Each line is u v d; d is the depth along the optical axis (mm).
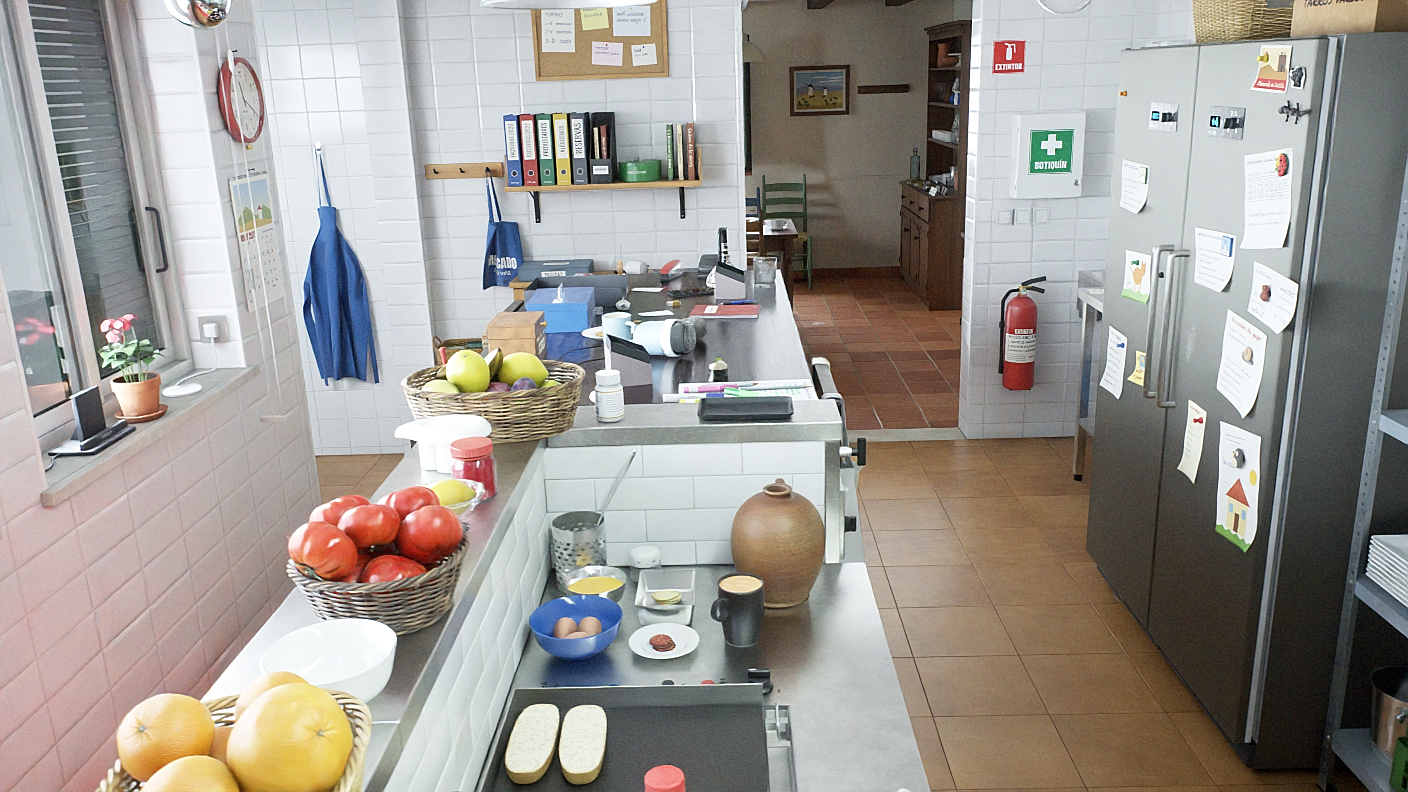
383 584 1306
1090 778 2876
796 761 1587
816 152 9646
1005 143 5119
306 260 5330
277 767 892
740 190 5200
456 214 5255
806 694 1761
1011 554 4209
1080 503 4674
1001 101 5066
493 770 1562
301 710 914
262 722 902
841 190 9734
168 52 3027
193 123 3079
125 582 2607
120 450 2547
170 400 2945
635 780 1553
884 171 9680
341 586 1307
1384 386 2481
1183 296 3060
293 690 930
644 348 2690
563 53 5028
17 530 2217
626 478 2191
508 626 1804
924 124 9561
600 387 2171
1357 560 2605
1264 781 2840
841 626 1973
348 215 5265
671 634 1949
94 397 2598
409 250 5207
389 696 1229
